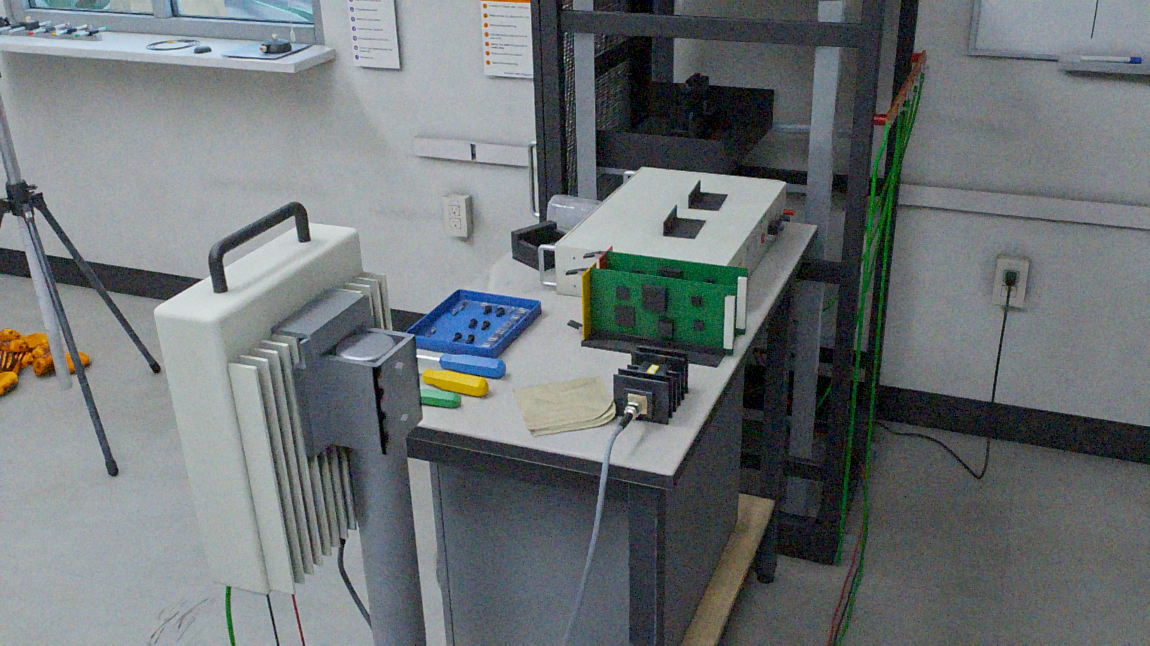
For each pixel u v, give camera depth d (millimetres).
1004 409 2884
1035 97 2556
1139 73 2405
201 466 1114
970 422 2933
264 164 3464
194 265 3748
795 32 2040
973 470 2792
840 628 2283
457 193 3240
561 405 1511
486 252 3289
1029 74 2541
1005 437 2913
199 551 2569
